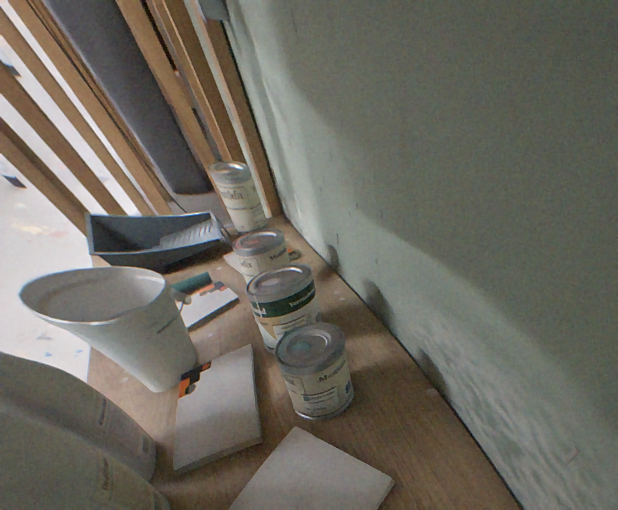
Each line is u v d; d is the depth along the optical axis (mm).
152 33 1163
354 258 508
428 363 450
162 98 1409
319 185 493
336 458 385
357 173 351
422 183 250
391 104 254
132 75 1368
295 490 367
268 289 401
